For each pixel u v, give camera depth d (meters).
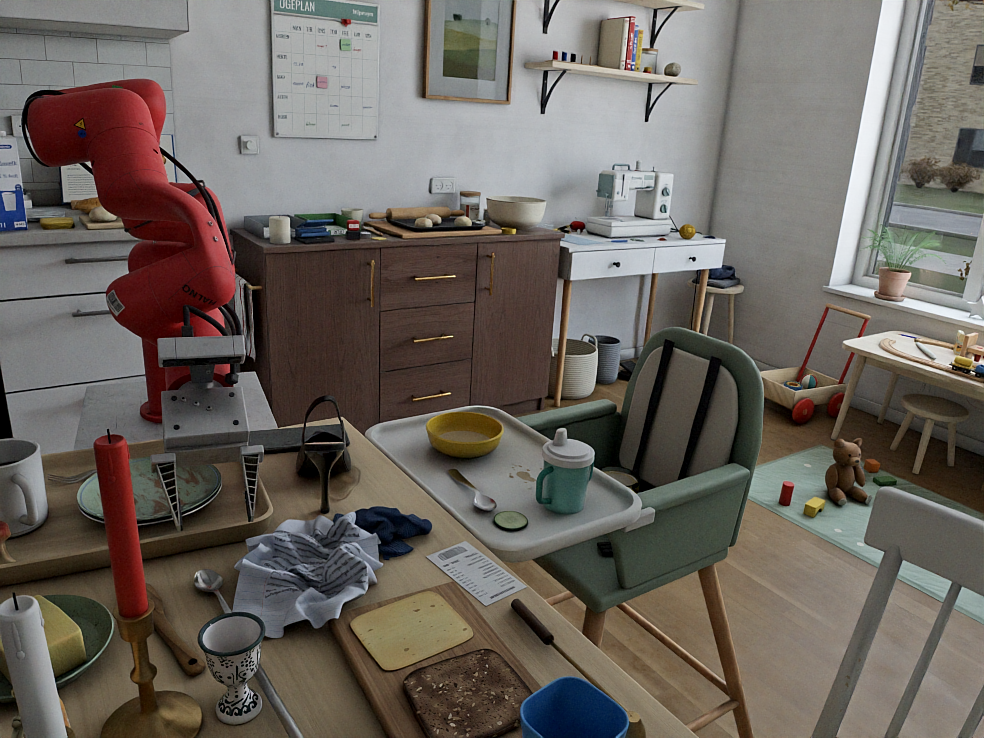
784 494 2.479
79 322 1.933
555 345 3.566
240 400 0.808
